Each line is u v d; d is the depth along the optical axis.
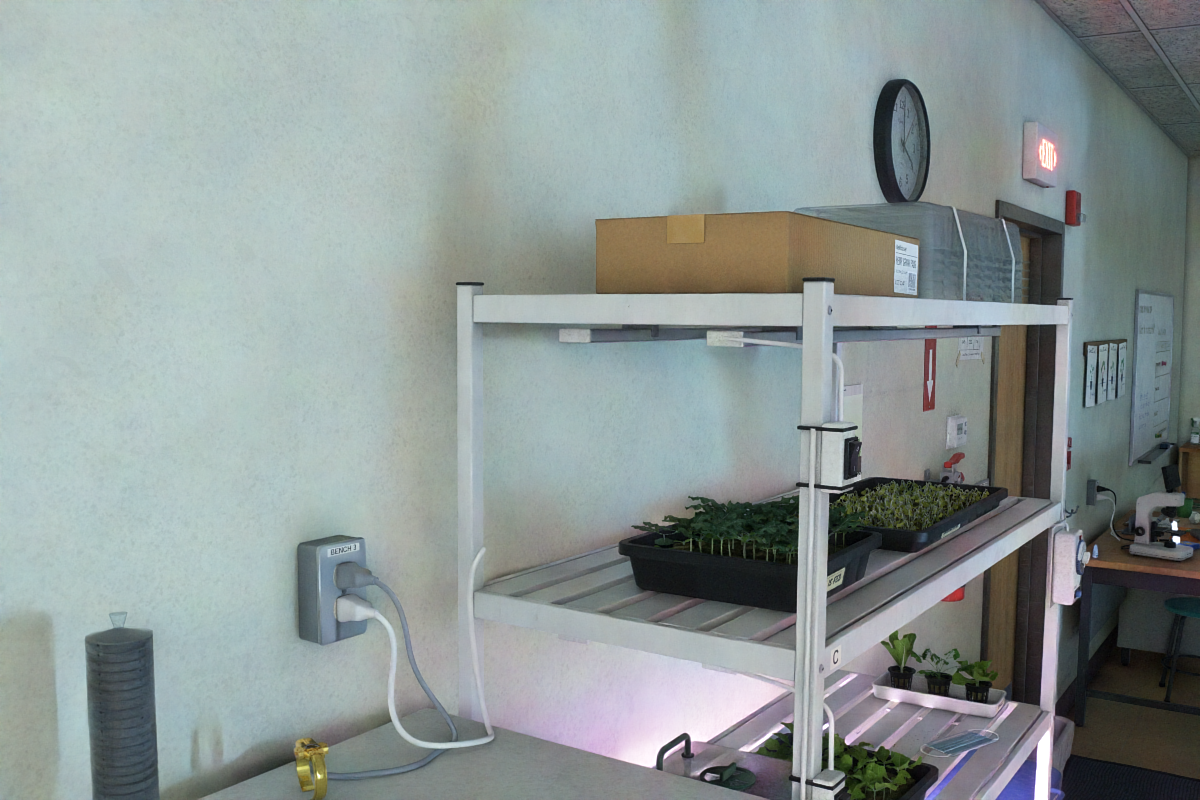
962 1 3.311
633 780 1.199
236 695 1.247
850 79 2.619
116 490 1.113
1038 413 4.585
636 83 1.862
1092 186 5.021
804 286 1.168
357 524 1.390
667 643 1.291
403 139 1.423
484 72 1.545
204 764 1.215
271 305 1.263
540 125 1.654
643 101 1.883
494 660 1.626
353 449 1.378
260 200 1.243
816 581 1.180
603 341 1.422
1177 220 7.482
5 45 0.995
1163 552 4.779
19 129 1.011
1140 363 6.303
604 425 1.833
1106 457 5.618
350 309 1.363
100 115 1.078
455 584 1.547
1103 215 5.265
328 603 1.304
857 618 1.334
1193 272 7.861
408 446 1.458
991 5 3.567
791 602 1.347
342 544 1.318
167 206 1.145
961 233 1.810
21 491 1.031
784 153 2.342
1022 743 2.037
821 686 1.200
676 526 1.446
